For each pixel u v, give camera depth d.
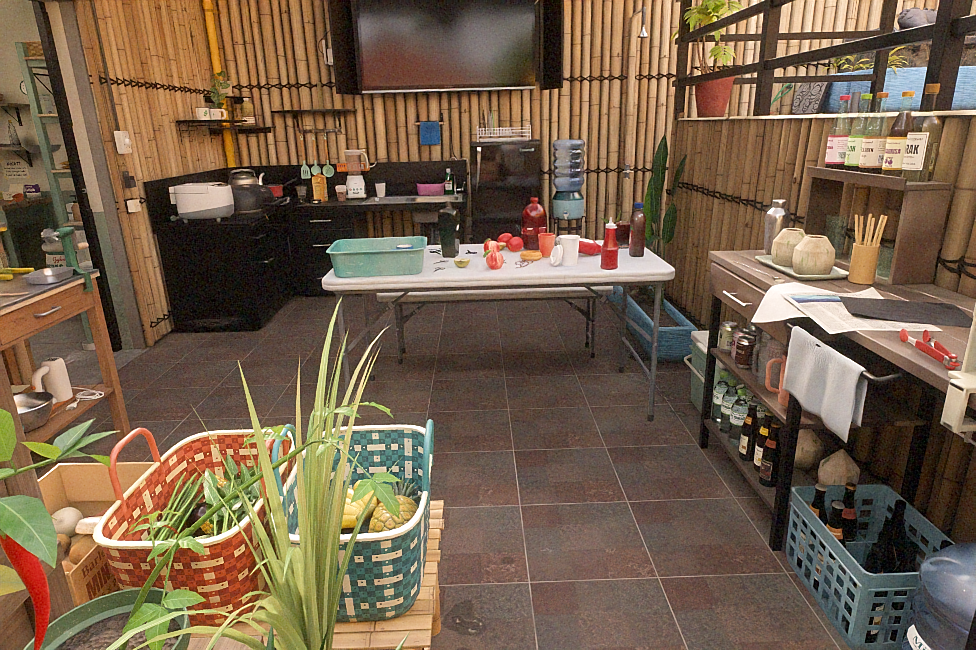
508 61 5.007
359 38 4.939
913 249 1.831
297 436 0.658
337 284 2.565
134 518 1.297
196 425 2.946
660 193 4.002
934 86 1.734
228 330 4.335
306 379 3.452
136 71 3.946
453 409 3.040
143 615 0.523
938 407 1.883
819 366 1.541
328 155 5.402
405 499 1.369
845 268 2.075
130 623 0.521
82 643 0.667
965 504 1.784
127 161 3.806
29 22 4.812
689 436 2.721
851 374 1.408
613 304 2.987
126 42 3.831
